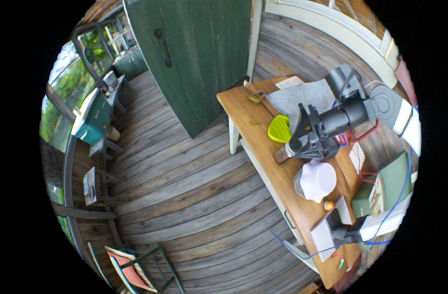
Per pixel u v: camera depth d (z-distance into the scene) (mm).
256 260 631
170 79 563
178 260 596
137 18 170
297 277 413
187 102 808
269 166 340
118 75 1718
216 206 899
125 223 694
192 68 635
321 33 300
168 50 423
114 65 1349
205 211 875
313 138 155
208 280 490
